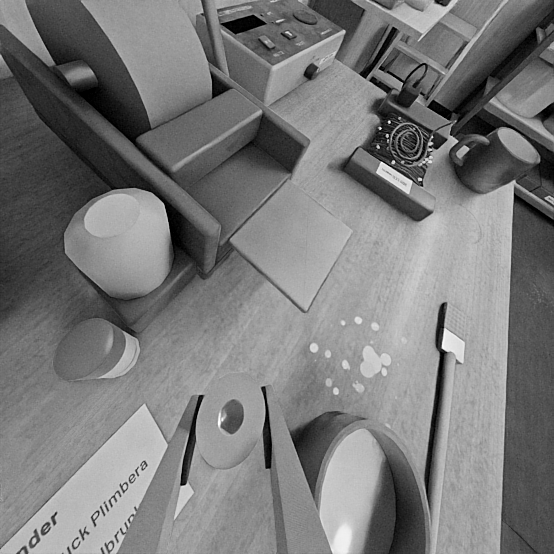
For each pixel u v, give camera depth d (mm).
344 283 288
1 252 220
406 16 679
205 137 205
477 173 424
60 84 201
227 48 382
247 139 253
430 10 781
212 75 262
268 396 113
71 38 205
